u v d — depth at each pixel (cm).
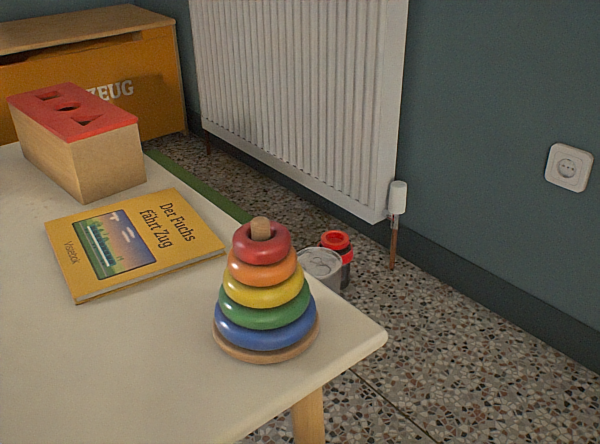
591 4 96.7
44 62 186.6
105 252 71.4
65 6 222.1
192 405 52.2
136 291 66.6
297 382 54.3
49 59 187.2
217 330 58.8
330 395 116.6
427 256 149.0
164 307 64.1
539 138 112.8
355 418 111.6
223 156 215.3
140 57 206.8
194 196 85.9
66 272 68.0
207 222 79.4
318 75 144.2
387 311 138.4
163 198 83.0
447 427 109.4
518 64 110.9
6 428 50.4
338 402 115.0
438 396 115.9
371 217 146.6
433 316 136.6
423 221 146.6
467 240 136.9
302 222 174.0
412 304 140.4
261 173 202.2
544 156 113.2
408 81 134.6
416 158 141.0
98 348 58.7
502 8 109.6
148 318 62.5
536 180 116.5
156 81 214.5
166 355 57.7
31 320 62.6
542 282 123.9
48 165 89.4
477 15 114.4
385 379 120.0
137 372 55.8
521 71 111.0
